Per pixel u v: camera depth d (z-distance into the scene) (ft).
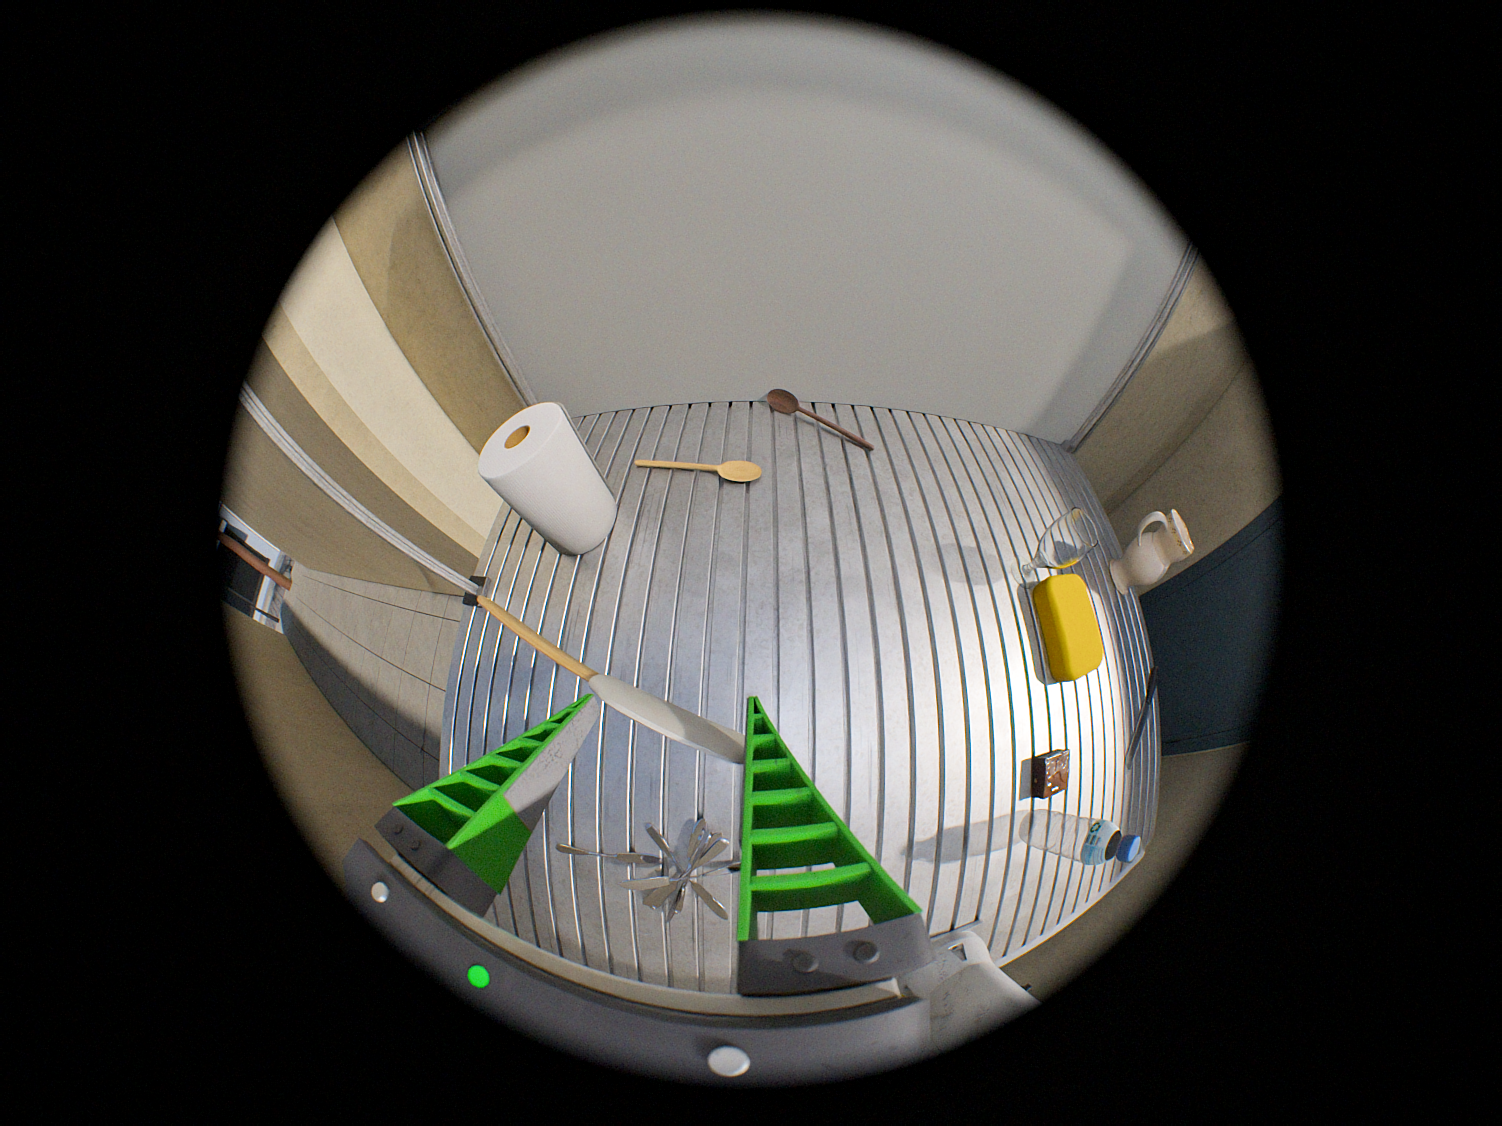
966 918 0.533
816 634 1.321
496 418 2.116
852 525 1.580
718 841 0.847
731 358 1.787
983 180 0.511
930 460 1.813
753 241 1.102
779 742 0.314
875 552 1.501
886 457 1.815
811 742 1.133
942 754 1.029
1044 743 0.937
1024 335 1.256
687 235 1.057
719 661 1.277
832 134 0.525
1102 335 0.941
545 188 0.627
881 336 1.558
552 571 1.498
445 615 3.892
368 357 0.838
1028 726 1.002
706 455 1.845
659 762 1.067
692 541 1.560
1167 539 0.785
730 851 0.876
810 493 1.684
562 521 1.281
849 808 0.953
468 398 1.839
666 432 1.970
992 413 1.915
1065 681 1.017
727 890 0.776
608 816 0.930
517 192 0.580
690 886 0.782
